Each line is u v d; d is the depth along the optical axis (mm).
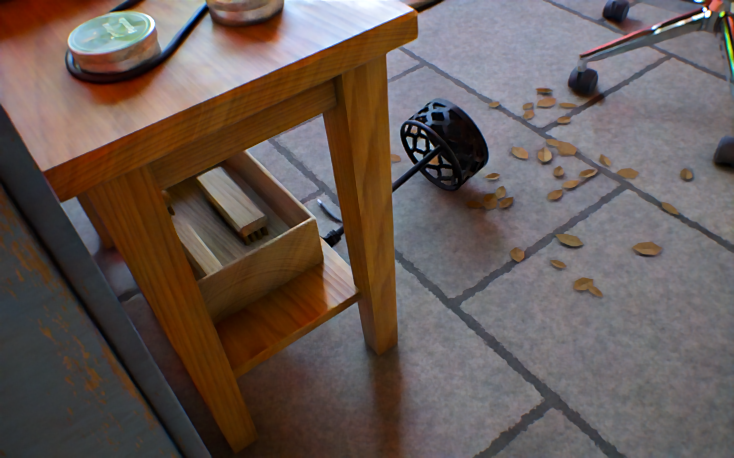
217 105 515
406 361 978
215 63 550
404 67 1558
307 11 605
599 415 895
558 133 1338
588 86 1399
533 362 961
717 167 1232
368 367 975
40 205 245
